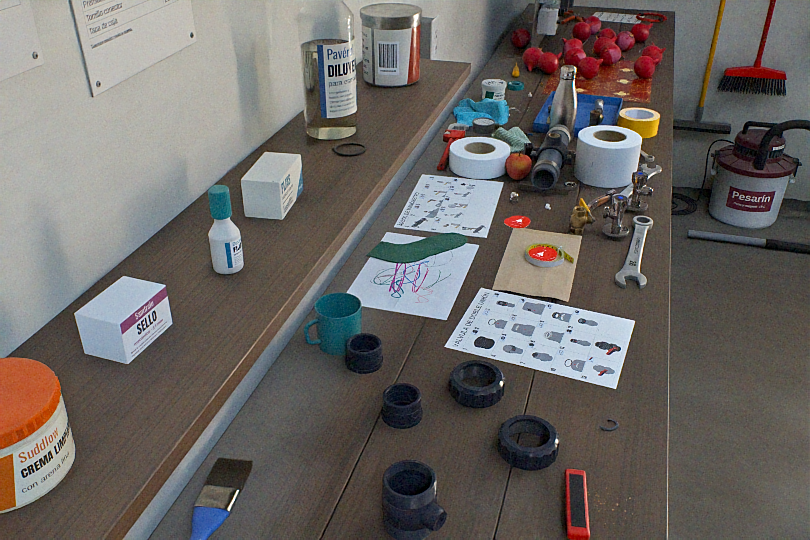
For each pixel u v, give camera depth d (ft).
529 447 3.846
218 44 3.473
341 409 4.083
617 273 5.183
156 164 3.145
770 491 7.311
